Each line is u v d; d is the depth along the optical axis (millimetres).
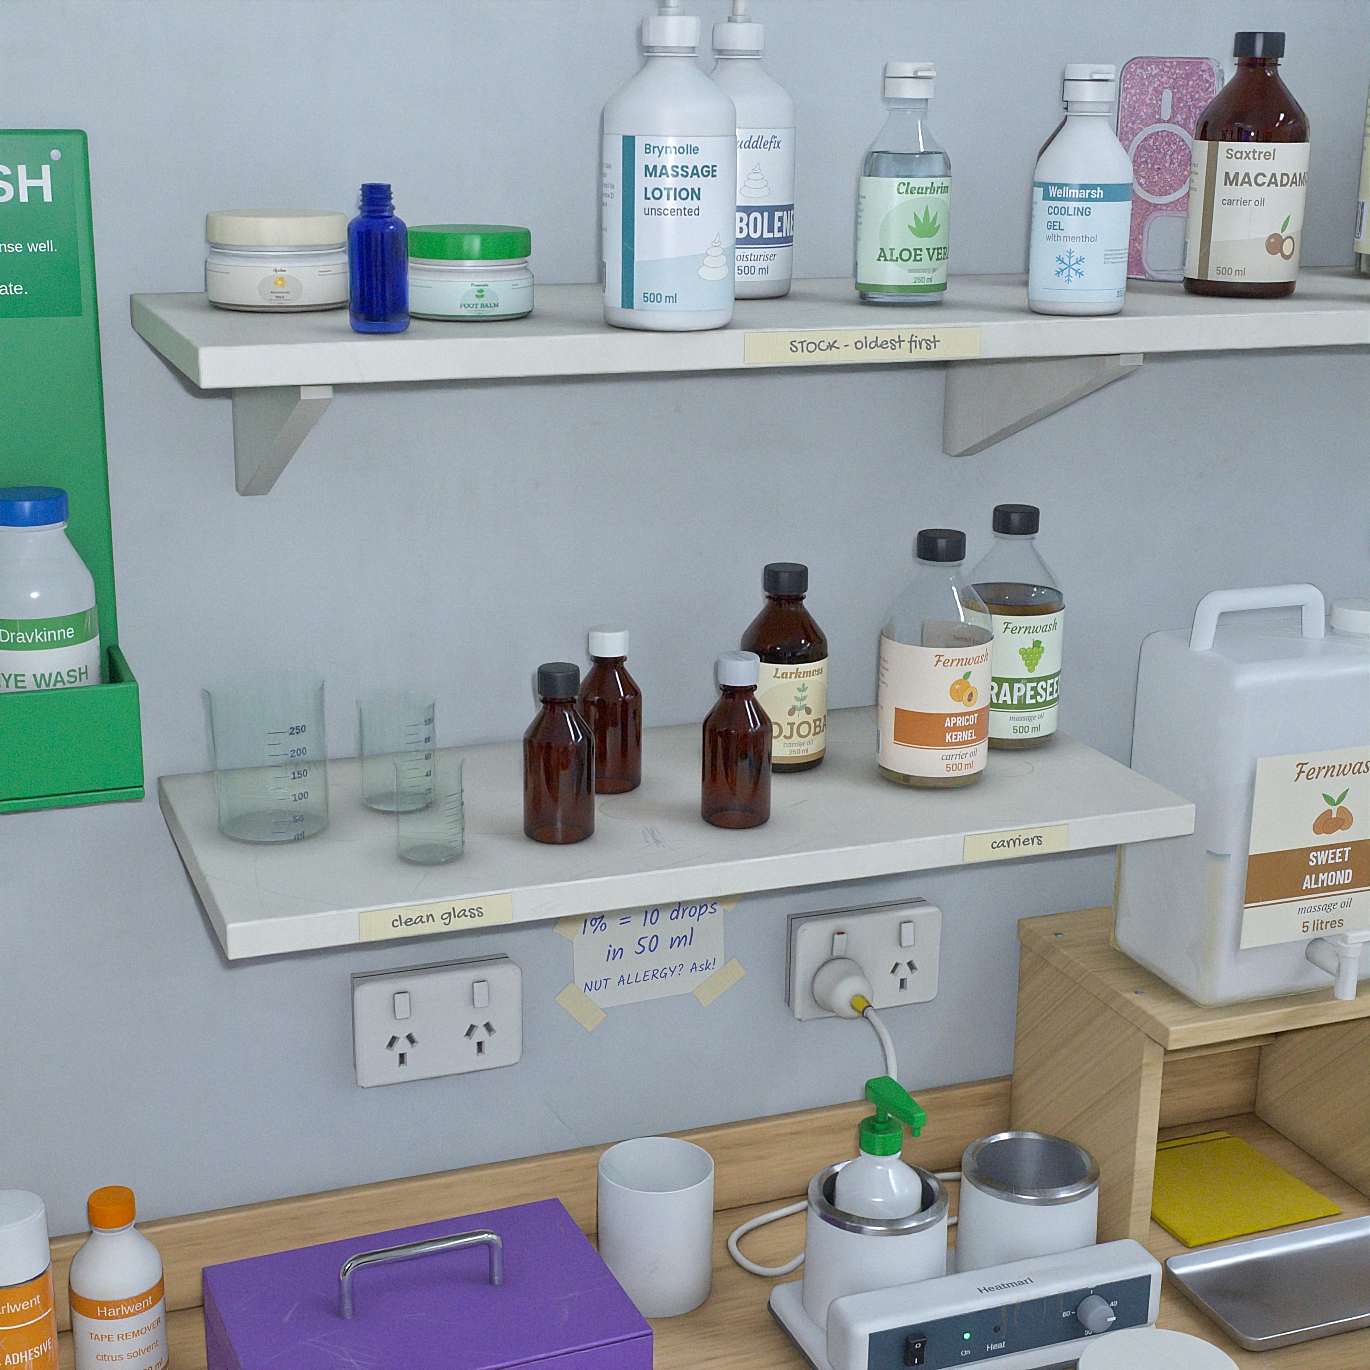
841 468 1574
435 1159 1606
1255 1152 1786
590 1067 1632
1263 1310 1561
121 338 1367
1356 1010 1580
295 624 1458
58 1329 1515
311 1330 1357
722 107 1177
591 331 1197
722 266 1200
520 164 1429
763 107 1336
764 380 1534
